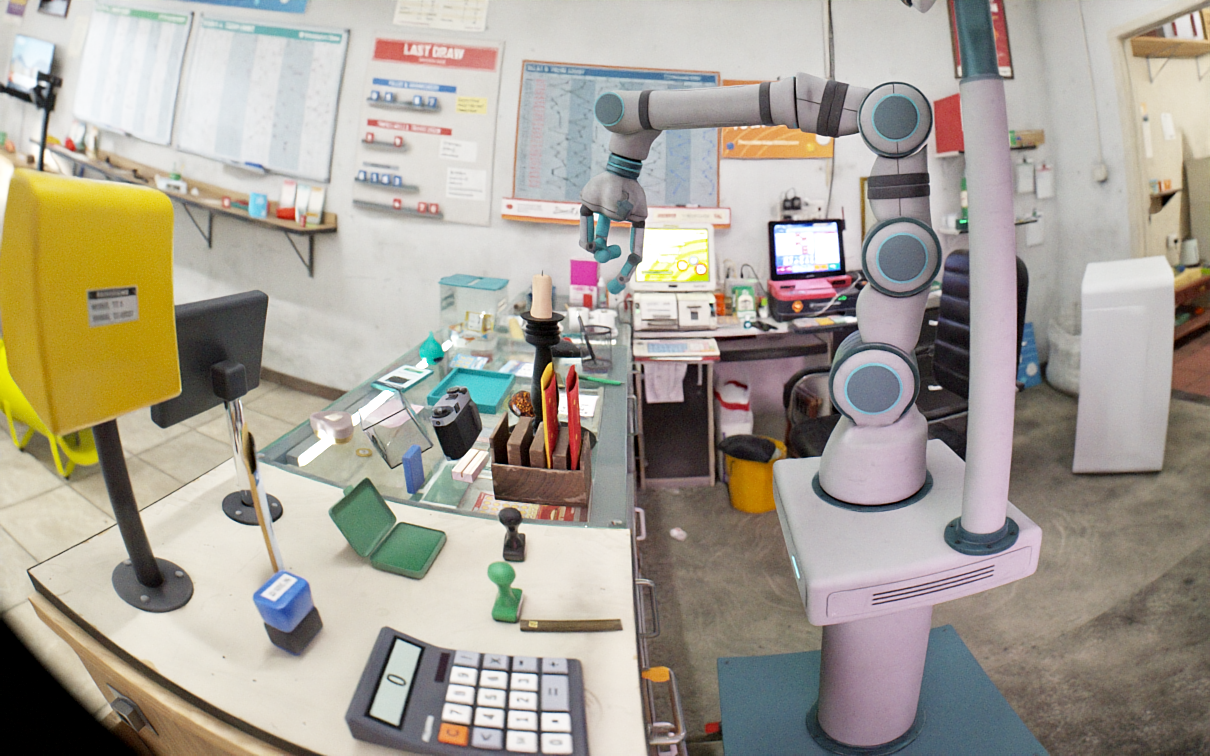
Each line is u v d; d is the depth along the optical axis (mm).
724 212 2549
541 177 2448
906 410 562
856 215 2746
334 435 466
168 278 243
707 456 1738
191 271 1692
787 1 3068
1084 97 2939
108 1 1913
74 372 105
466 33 2591
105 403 121
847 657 399
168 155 1849
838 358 609
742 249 2561
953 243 2746
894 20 3186
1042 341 2699
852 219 2734
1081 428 1475
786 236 2367
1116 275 1723
